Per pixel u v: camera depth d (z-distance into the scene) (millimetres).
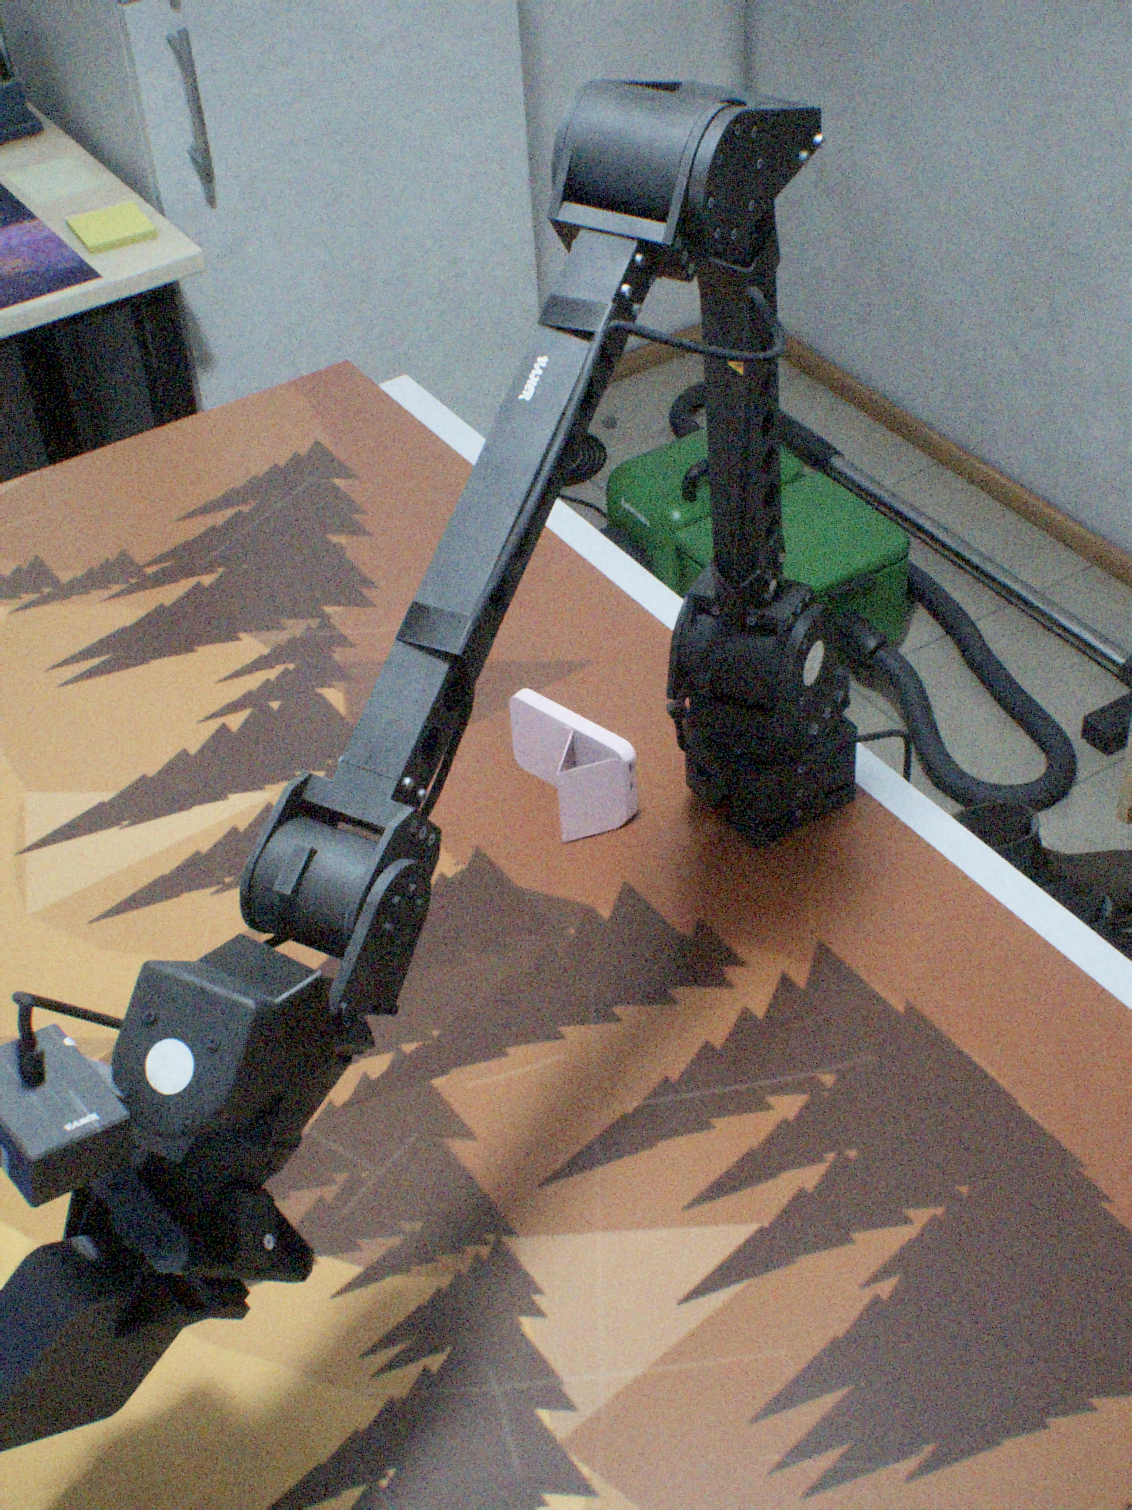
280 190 2601
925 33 3053
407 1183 1307
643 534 3048
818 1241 1263
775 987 1410
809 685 1421
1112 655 2976
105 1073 974
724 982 1415
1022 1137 1313
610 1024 1393
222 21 2449
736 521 1341
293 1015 973
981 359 3233
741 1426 1178
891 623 3000
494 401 2953
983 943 1431
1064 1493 1143
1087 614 3101
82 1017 1030
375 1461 1172
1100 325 2992
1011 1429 1170
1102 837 2764
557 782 1480
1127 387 2997
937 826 1520
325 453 1896
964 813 2545
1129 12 2728
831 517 2984
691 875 1490
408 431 1916
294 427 1929
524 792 1560
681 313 3632
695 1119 1333
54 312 2354
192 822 1552
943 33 3022
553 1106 1345
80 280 2371
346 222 2674
